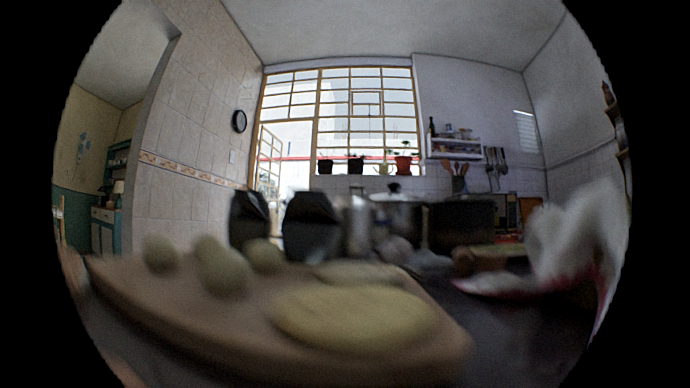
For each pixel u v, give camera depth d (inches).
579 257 3.07
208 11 45.77
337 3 57.95
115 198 91.25
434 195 72.95
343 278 7.02
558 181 59.79
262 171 217.94
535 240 5.86
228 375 2.67
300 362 2.84
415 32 69.08
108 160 89.96
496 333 3.92
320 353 2.99
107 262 4.53
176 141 46.75
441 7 53.65
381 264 9.35
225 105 67.55
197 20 42.74
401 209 22.83
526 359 2.38
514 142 72.05
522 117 73.95
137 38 48.85
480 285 7.84
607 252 2.08
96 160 83.28
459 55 77.23
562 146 55.89
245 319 3.93
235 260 5.20
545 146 67.42
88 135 71.28
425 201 23.51
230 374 2.72
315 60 89.71
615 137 20.47
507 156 71.81
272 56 86.08
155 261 5.35
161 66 38.06
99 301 2.78
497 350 3.17
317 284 7.28
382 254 11.18
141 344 2.40
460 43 69.70
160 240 5.79
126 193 34.02
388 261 11.07
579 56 30.13
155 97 36.79
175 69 41.12
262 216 12.34
